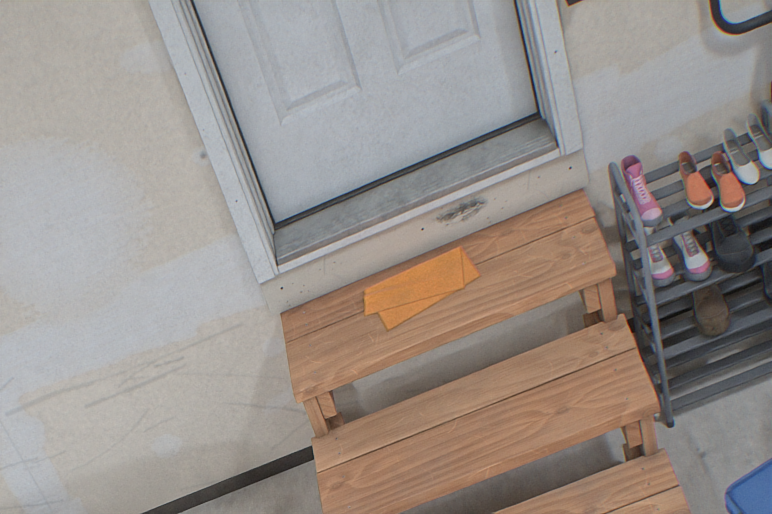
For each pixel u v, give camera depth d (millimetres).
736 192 3251
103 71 3286
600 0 3268
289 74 3440
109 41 3238
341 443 3638
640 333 3786
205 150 3449
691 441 3619
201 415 3999
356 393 3996
